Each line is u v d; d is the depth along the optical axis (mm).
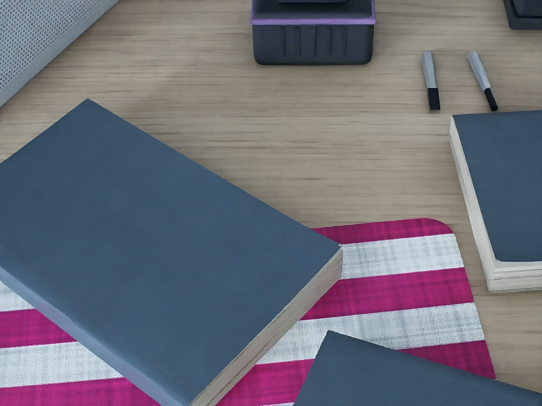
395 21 622
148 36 618
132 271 462
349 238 500
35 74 593
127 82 588
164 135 556
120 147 518
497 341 457
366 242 498
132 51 608
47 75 595
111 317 445
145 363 429
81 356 455
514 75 585
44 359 454
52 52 599
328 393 415
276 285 454
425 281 480
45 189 499
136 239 476
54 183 502
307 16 565
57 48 602
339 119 562
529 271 465
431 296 474
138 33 620
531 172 502
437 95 567
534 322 464
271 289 453
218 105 572
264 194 524
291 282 455
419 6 633
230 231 477
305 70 591
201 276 459
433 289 477
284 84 583
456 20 622
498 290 474
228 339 435
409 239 499
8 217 487
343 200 520
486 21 621
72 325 449
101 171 507
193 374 424
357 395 414
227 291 453
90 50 610
